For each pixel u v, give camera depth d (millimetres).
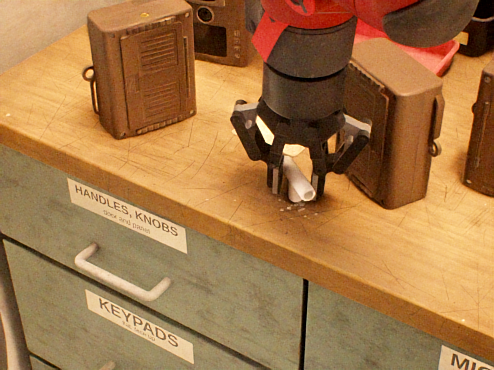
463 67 1145
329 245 889
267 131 1039
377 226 910
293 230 907
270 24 765
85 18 1287
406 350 893
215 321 1051
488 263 867
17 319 1404
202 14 1123
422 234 900
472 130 917
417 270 860
